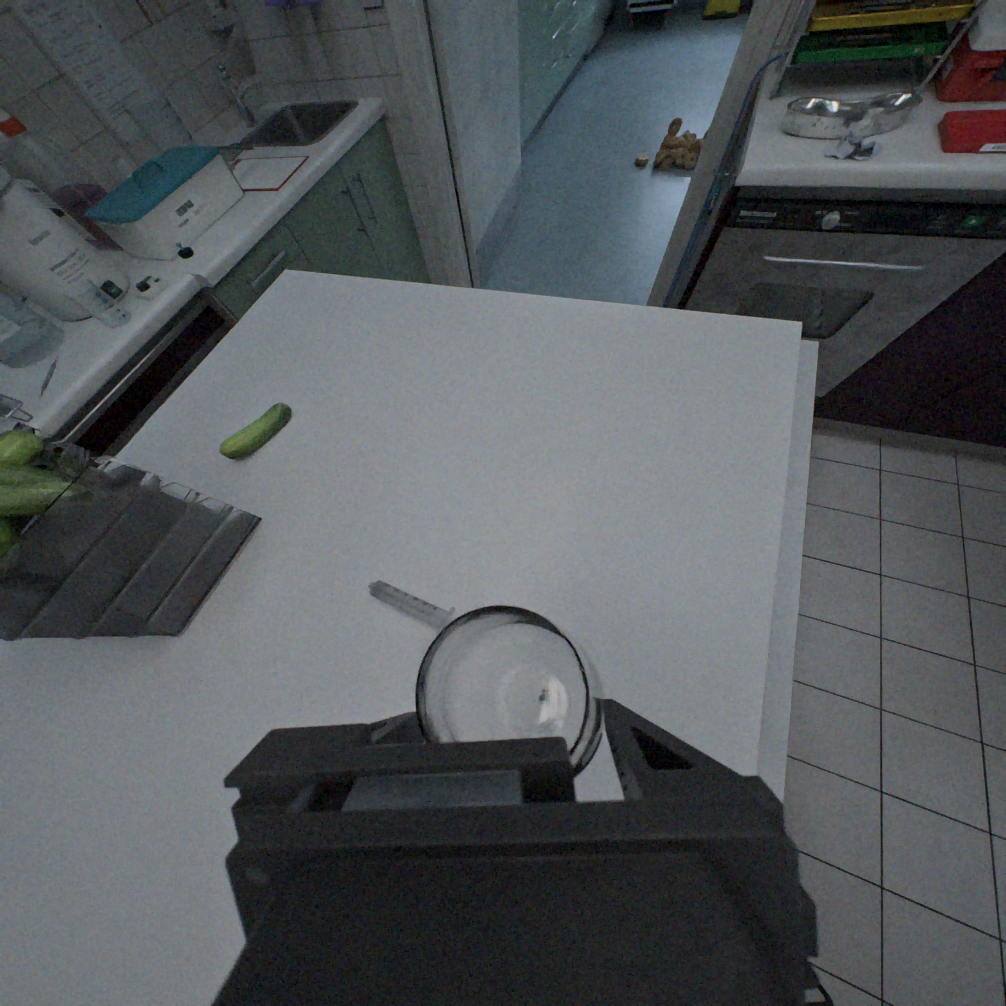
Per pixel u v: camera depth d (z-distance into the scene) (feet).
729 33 9.960
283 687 1.632
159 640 1.814
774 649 1.437
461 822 0.209
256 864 0.210
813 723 3.393
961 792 3.061
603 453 1.910
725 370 2.025
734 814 0.193
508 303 2.521
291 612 1.778
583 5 8.848
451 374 2.309
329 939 0.169
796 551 1.580
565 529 1.761
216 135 4.261
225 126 4.314
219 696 1.655
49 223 2.573
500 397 2.172
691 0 10.842
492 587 1.691
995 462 4.160
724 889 0.171
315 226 3.953
